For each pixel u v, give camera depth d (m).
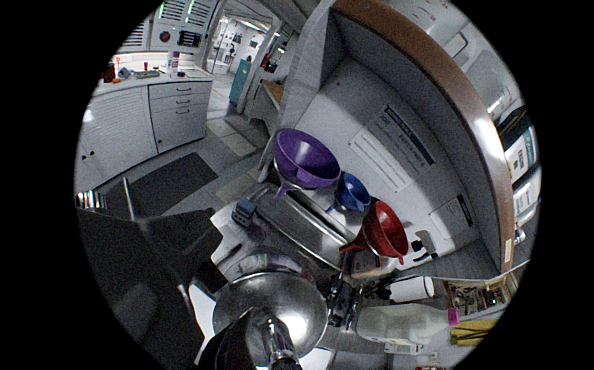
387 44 0.083
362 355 0.754
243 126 2.106
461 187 0.217
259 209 0.368
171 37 0.414
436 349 0.468
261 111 2.103
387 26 0.064
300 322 0.064
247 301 0.062
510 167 0.077
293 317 0.064
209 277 0.052
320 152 0.323
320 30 0.098
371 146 0.277
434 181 0.248
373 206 0.285
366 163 0.304
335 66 0.207
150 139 0.735
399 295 1.355
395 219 0.323
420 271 0.377
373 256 0.360
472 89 0.057
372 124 0.251
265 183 0.416
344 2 0.060
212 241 0.069
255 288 0.069
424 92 0.112
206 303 0.203
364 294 0.366
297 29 1.305
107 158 0.387
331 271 0.368
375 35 0.080
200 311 0.182
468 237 0.255
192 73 0.772
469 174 0.143
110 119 0.298
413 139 0.228
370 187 0.331
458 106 0.075
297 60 0.129
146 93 0.465
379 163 0.289
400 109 0.212
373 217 0.256
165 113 0.736
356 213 0.393
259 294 0.067
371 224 0.252
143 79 0.391
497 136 0.060
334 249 0.426
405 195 0.300
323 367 0.194
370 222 0.257
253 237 0.313
